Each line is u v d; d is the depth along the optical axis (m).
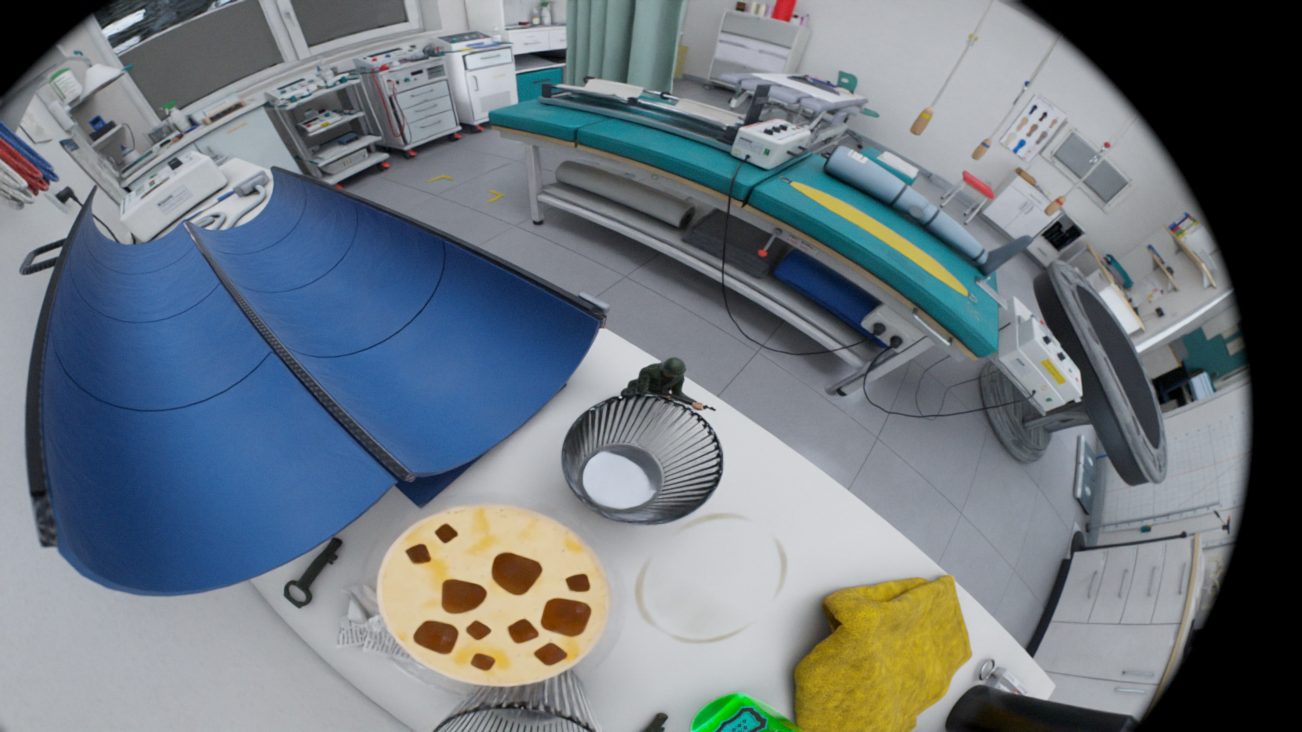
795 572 0.237
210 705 0.098
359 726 0.165
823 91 1.396
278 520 0.162
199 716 0.086
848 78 1.729
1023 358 0.603
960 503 1.045
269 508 0.164
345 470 0.187
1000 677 0.154
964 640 0.189
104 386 0.130
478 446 0.257
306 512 0.171
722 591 0.235
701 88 2.769
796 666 0.200
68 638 0.057
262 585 0.230
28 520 0.077
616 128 0.892
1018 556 0.920
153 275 0.252
